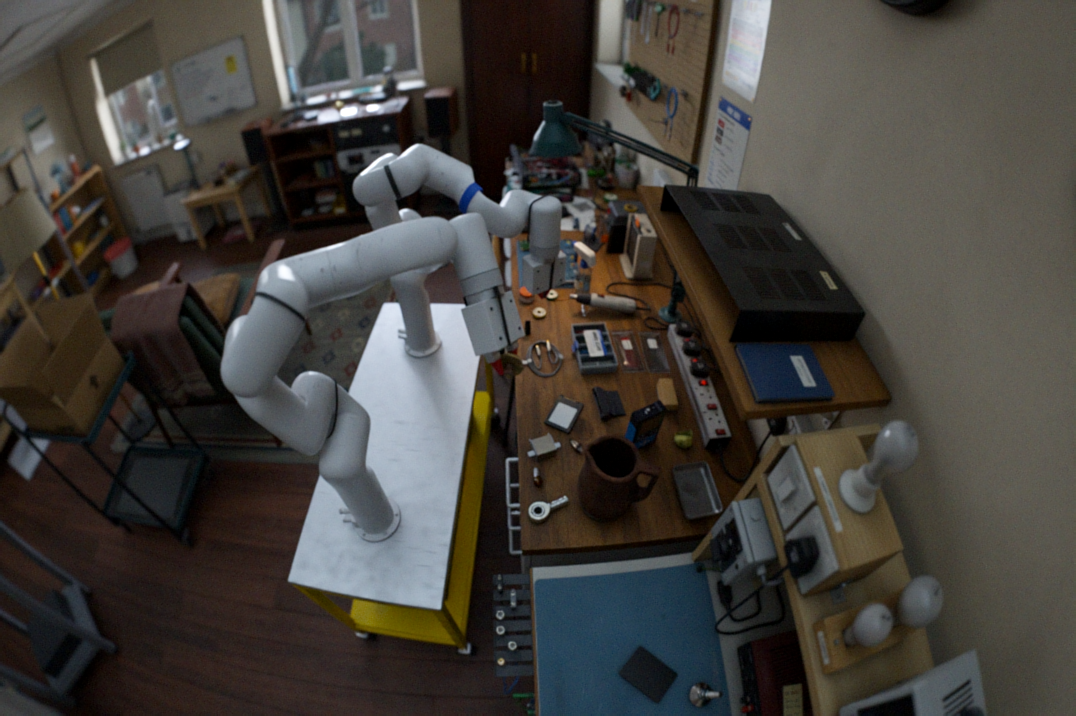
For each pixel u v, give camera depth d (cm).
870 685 37.1
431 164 96.6
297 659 132.9
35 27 105.2
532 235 103.7
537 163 210.6
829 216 71.2
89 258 306.8
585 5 241.3
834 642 40.1
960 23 26.5
